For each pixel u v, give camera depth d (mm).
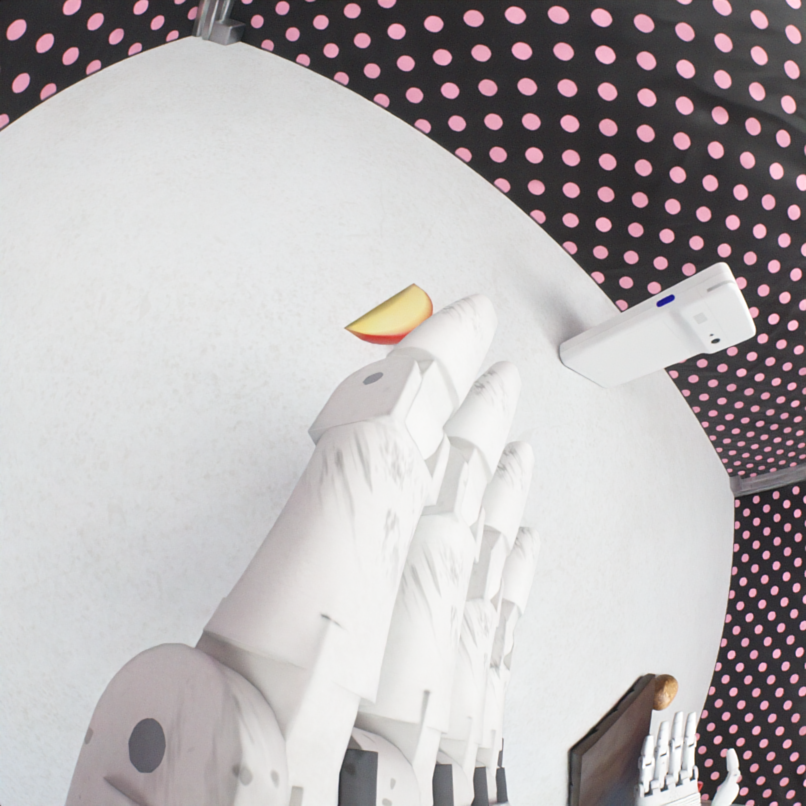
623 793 177
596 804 158
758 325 299
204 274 165
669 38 124
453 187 296
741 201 207
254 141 204
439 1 173
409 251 241
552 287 324
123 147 150
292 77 247
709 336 203
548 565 224
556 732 186
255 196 192
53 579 89
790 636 277
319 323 191
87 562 102
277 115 222
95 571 103
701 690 342
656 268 328
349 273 210
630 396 350
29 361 105
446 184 292
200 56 200
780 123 117
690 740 172
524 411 251
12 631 65
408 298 221
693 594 352
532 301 297
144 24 136
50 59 81
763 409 389
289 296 187
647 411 367
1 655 55
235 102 205
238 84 212
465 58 221
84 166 133
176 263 158
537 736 177
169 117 172
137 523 120
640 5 111
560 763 177
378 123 279
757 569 429
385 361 51
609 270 362
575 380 297
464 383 56
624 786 181
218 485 144
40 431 104
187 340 153
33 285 110
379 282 220
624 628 253
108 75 146
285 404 170
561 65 196
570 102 224
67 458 109
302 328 186
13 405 97
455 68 234
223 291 168
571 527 245
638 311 222
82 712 70
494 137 287
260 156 203
